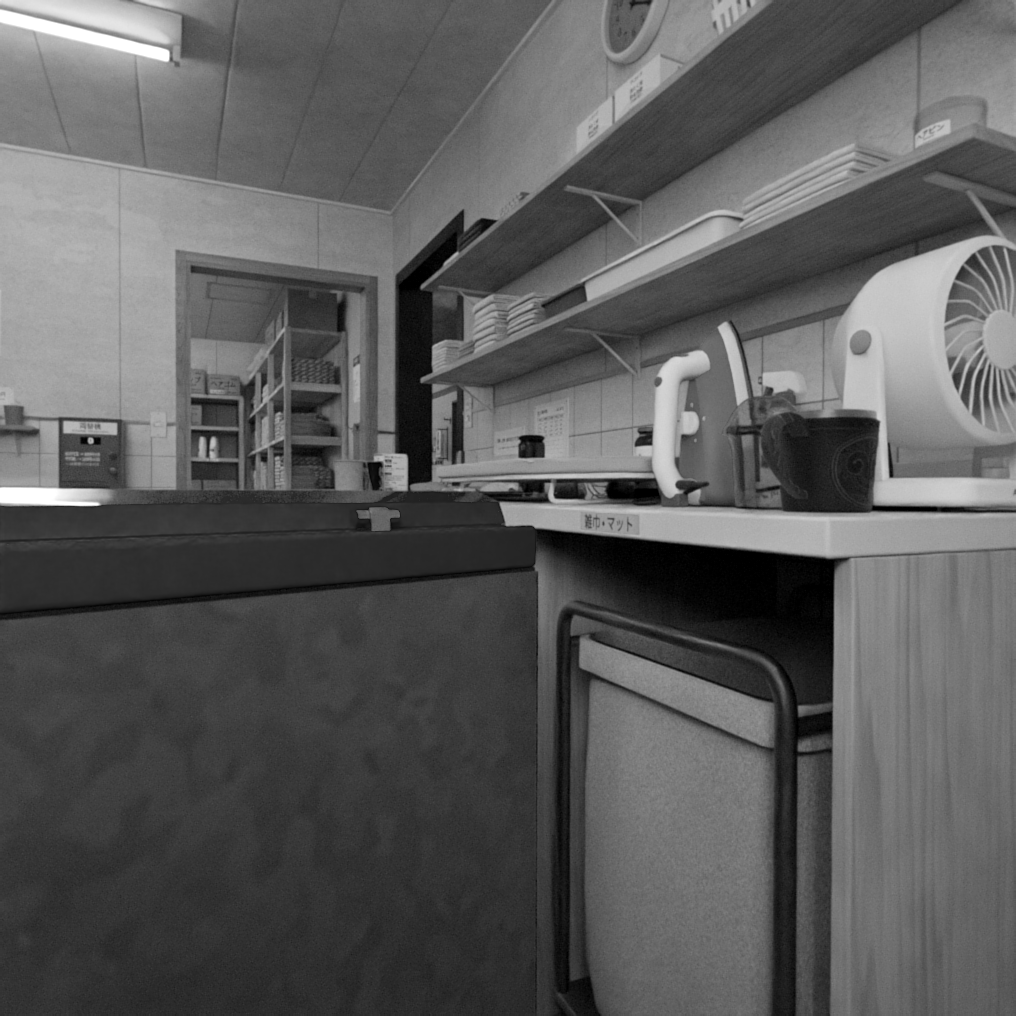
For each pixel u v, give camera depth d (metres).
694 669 1.174
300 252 3.662
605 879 1.005
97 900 0.412
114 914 0.418
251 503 0.502
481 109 2.749
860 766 0.590
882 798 0.603
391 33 2.350
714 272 1.294
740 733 0.755
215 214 3.488
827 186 1.028
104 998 0.415
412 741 0.551
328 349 5.347
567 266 2.150
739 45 1.176
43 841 0.394
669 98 1.335
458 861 0.581
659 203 1.741
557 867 1.086
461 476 1.433
